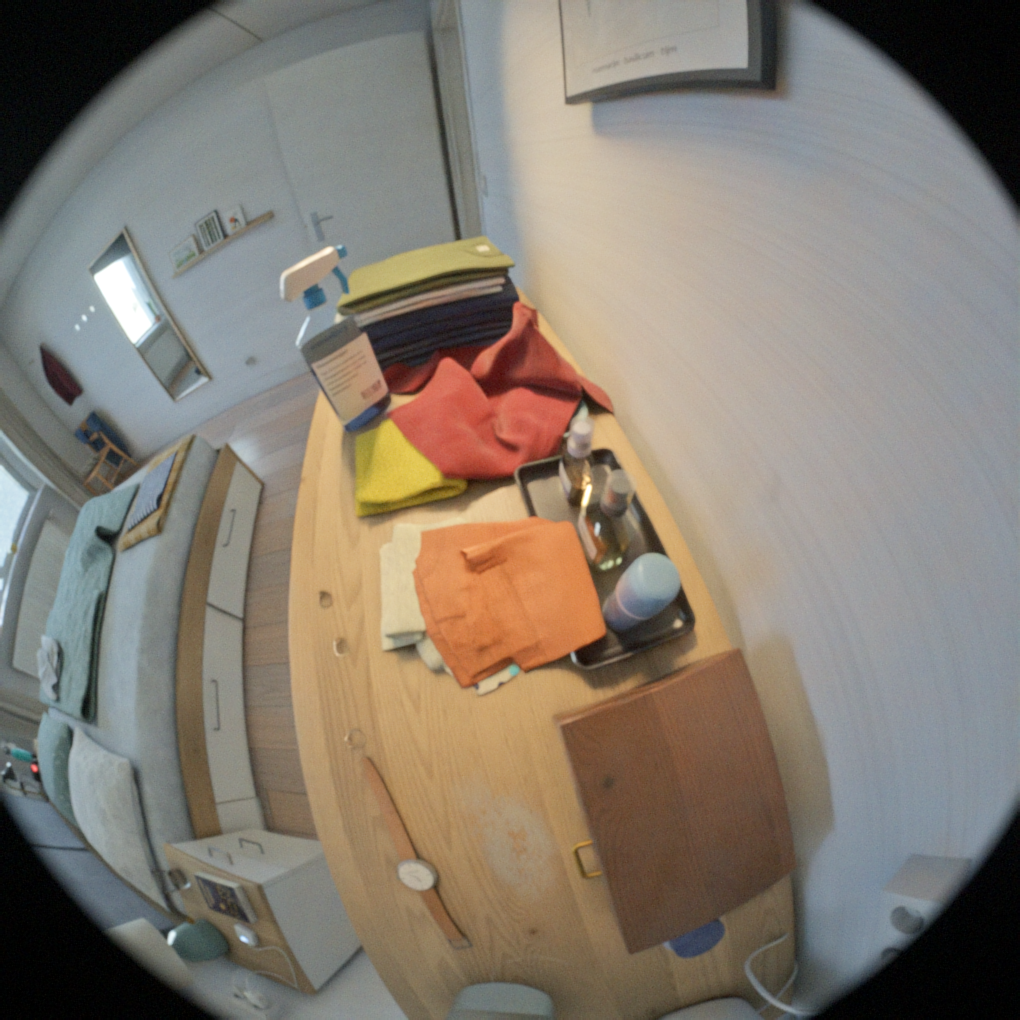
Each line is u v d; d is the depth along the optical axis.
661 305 0.292
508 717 0.270
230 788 0.618
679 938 0.092
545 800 0.225
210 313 1.393
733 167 0.119
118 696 0.446
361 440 0.445
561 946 0.124
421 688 0.288
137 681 0.496
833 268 0.100
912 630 0.093
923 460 0.084
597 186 0.287
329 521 0.395
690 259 0.220
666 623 0.301
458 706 0.278
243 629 1.109
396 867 0.183
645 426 0.416
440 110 0.887
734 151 0.107
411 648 0.309
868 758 0.104
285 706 0.947
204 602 0.906
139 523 0.794
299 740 0.253
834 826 0.108
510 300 0.483
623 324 0.382
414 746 0.257
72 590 0.611
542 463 0.395
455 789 0.234
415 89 0.683
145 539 0.777
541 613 0.297
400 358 0.533
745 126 0.082
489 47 0.237
